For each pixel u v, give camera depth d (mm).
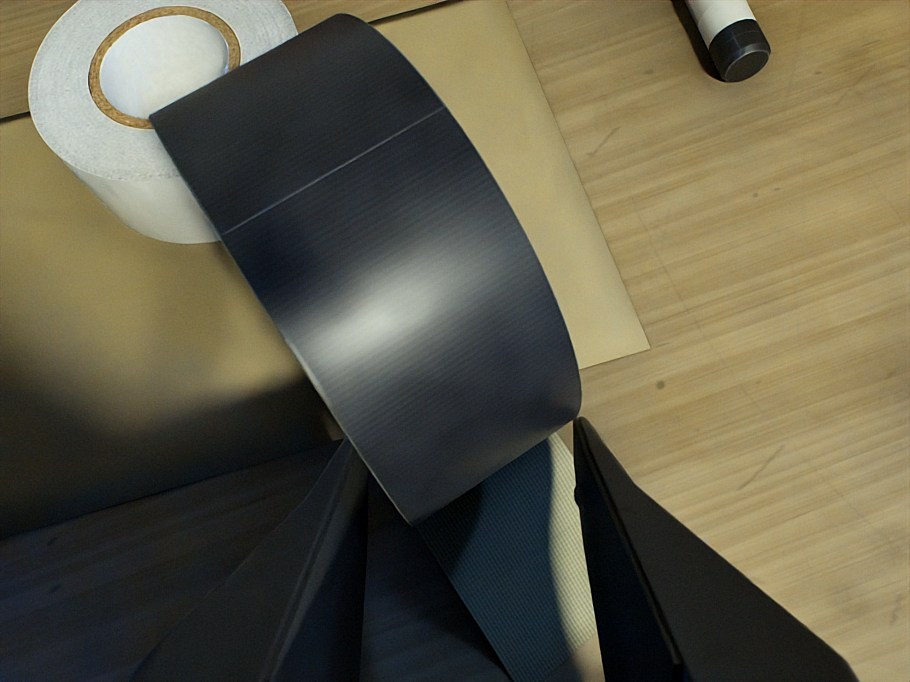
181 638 104
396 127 116
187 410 211
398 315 114
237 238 111
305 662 112
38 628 192
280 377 213
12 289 229
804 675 90
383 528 196
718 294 214
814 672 91
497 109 242
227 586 114
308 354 111
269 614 108
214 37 223
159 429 209
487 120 240
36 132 251
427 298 114
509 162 234
